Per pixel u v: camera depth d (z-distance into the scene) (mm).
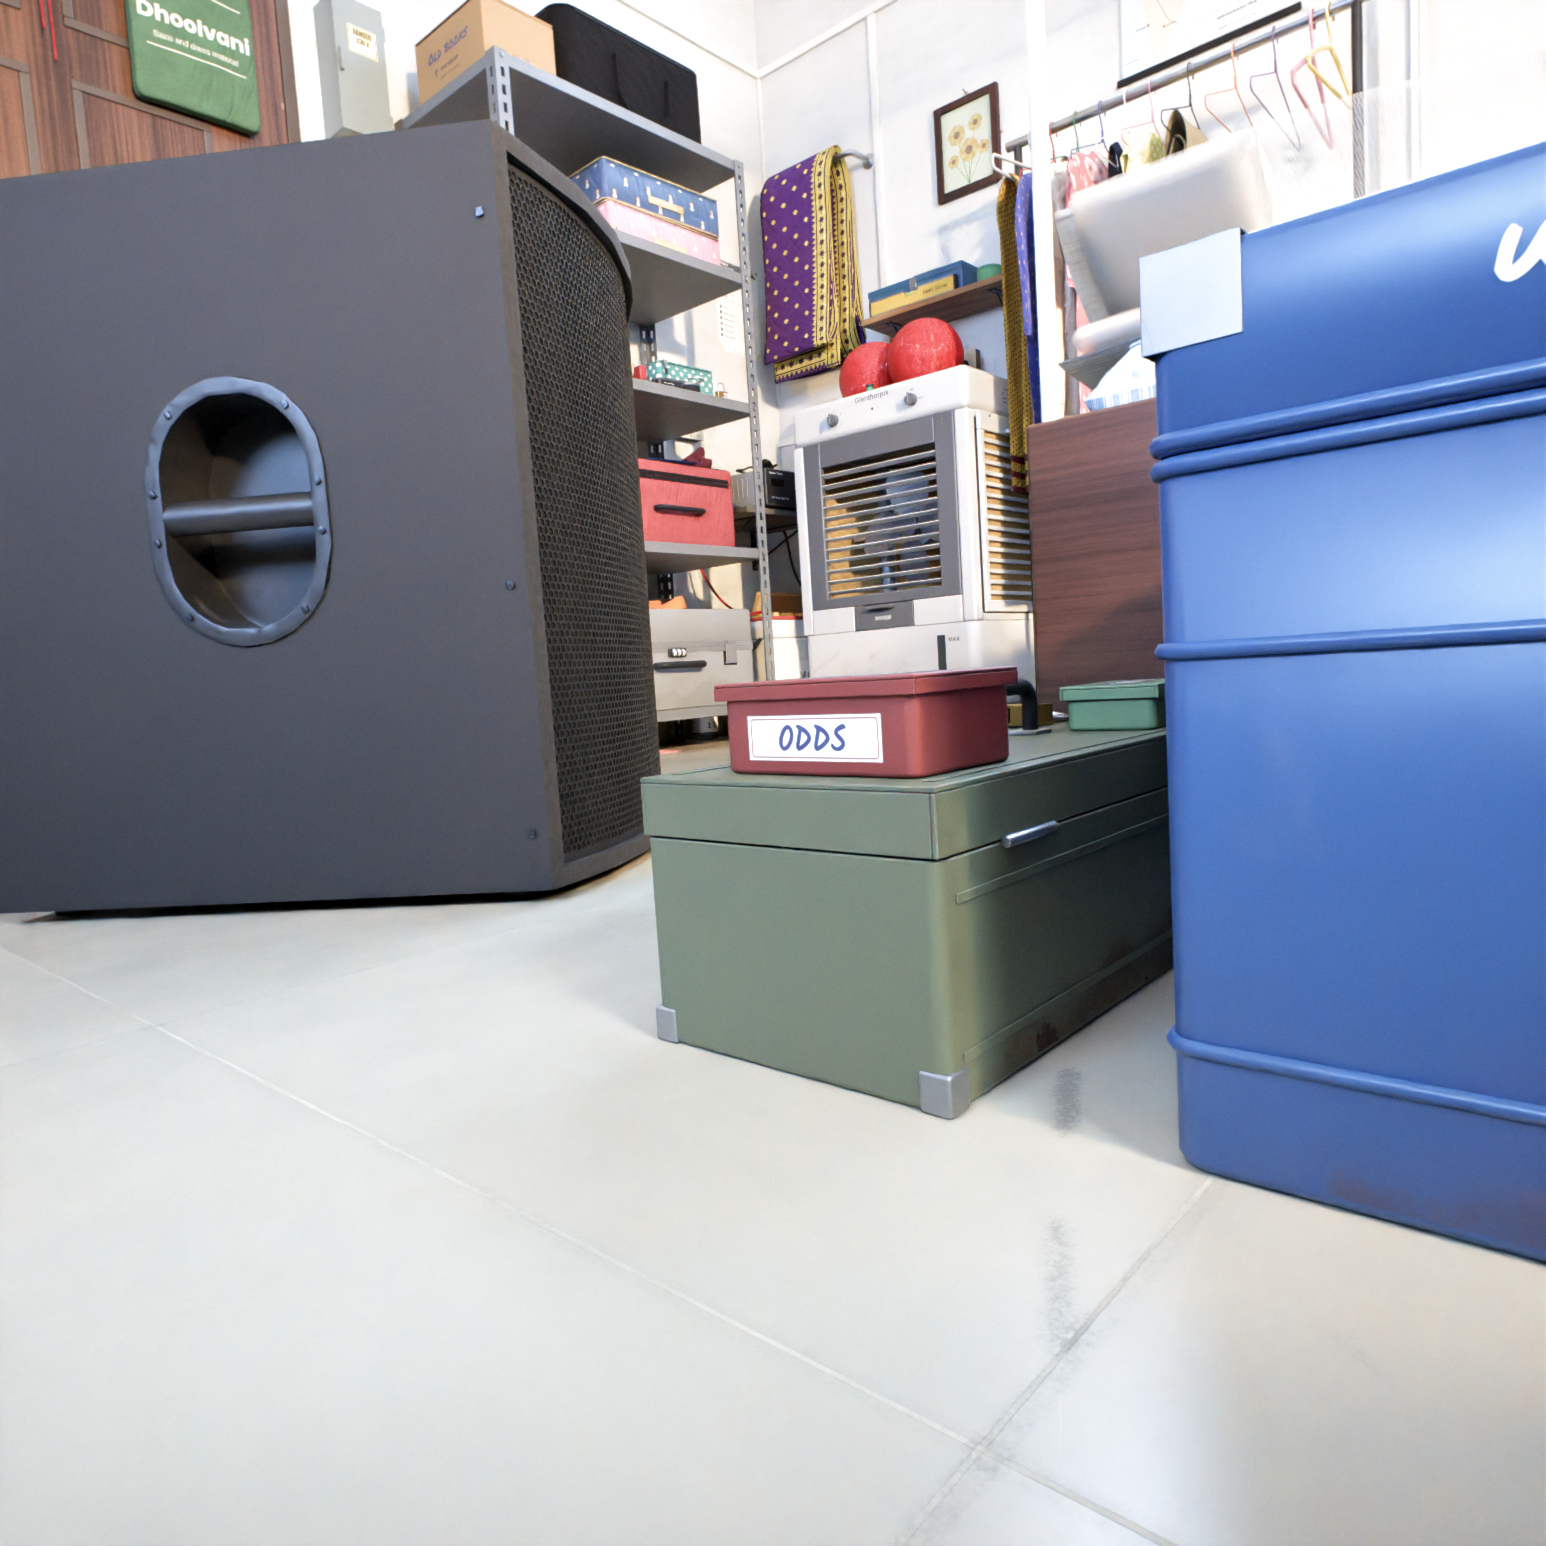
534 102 2442
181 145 2208
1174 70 2671
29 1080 580
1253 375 352
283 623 952
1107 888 575
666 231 2717
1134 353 895
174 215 931
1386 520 331
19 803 998
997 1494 250
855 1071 488
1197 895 383
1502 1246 331
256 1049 608
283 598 1024
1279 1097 371
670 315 3073
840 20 3316
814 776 517
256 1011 683
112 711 980
